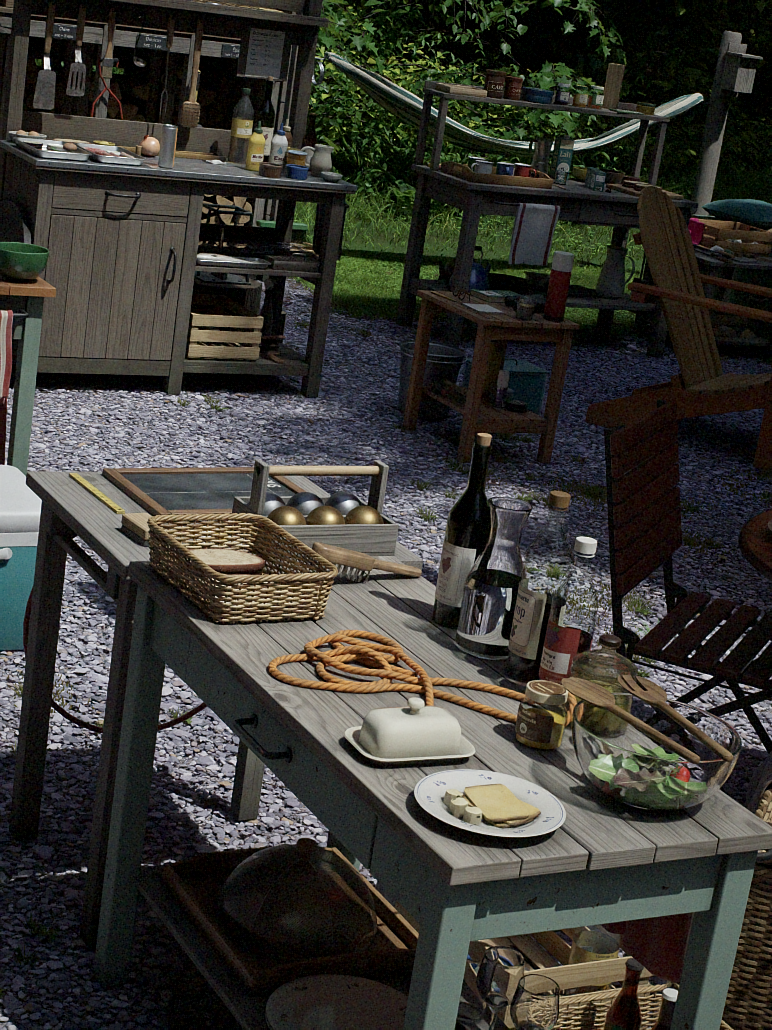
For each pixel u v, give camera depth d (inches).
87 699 182.92
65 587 211.26
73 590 210.71
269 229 320.20
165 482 148.96
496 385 301.23
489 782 101.29
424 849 95.08
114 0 291.81
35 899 146.45
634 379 363.70
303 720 107.20
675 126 769.12
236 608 119.31
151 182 288.85
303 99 314.17
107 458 261.41
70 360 291.87
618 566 163.18
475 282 367.60
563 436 313.38
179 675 123.79
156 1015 133.60
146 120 404.21
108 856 133.57
